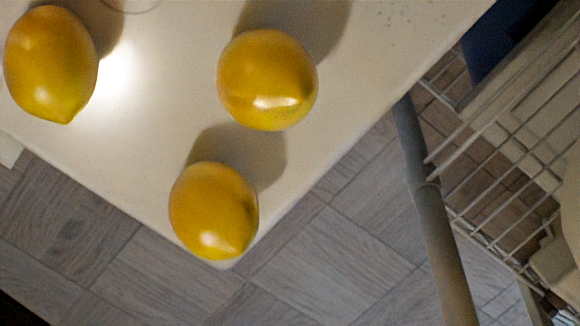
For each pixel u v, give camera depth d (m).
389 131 1.598
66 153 0.542
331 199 1.696
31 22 0.438
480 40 0.867
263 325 1.907
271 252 1.775
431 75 1.526
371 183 1.670
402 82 0.513
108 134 0.534
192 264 1.795
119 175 0.553
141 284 1.831
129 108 0.522
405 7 0.483
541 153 0.800
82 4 0.480
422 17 0.487
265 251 1.774
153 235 1.747
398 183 1.670
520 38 0.762
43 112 0.446
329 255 1.781
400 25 0.490
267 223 0.579
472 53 0.866
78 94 0.447
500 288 1.846
